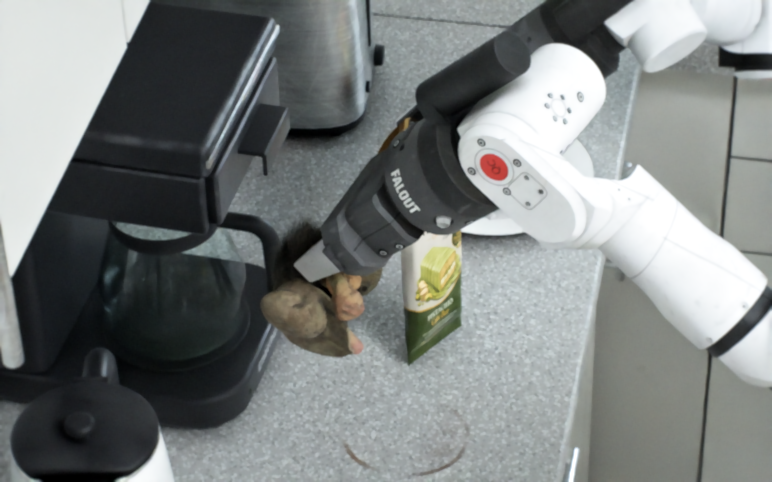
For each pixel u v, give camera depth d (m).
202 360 2.104
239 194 2.369
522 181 1.616
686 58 2.578
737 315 1.631
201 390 2.077
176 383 2.085
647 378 2.953
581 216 1.611
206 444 2.085
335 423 2.102
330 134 2.434
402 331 2.198
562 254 2.282
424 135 1.690
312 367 2.162
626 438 3.029
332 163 2.407
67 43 1.464
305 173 2.394
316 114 2.415
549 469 2.050
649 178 1.649
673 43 1.959
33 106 1.412
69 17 1.463
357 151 2.422
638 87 2.559
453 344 2.182
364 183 1.781
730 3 2.102
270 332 2.144
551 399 2.120
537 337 2.187
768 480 3.025
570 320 2.205
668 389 2.958
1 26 1.339
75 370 2.101
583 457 2.902
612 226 1.626
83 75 1.505
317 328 1.832
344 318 1.812
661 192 1.646
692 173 2.729
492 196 1.640
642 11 1.967
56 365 2.107
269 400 2.128
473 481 2.041
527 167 1.605
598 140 2.427
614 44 1.993
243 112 1.969
